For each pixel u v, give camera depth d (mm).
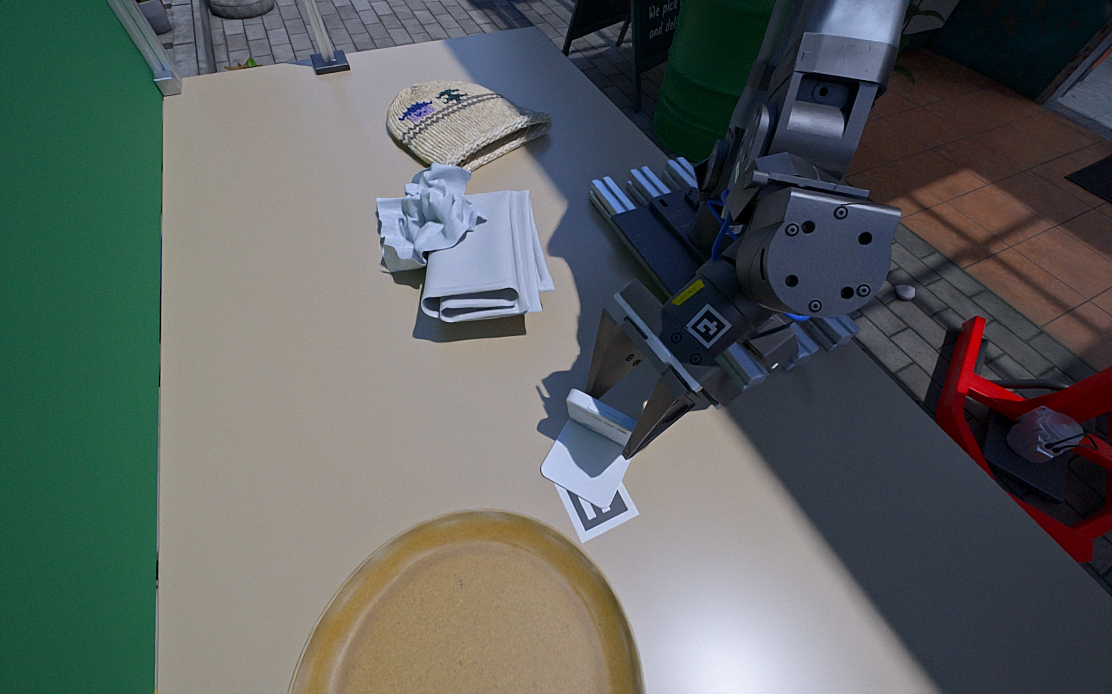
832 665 346
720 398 327
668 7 2072
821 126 277
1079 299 1629
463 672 327
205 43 2233
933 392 1373
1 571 248
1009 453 1229
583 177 682
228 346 483
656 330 321
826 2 266
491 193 607
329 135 713
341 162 675
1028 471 1202
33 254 353
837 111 279
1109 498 1174
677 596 367
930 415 1327
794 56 276
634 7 1931
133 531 351
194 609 347
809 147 281
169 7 2447
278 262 555
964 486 432
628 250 596
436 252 499
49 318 345
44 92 441
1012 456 1225
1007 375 1422
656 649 346
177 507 388
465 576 362
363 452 424
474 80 834
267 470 410
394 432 436
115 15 681
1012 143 2225
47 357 330
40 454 297
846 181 1977
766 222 258
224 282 533
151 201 579
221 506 391
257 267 549
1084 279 1691
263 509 391
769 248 235
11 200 351
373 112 757
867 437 457
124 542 339
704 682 336
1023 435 1195
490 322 517
